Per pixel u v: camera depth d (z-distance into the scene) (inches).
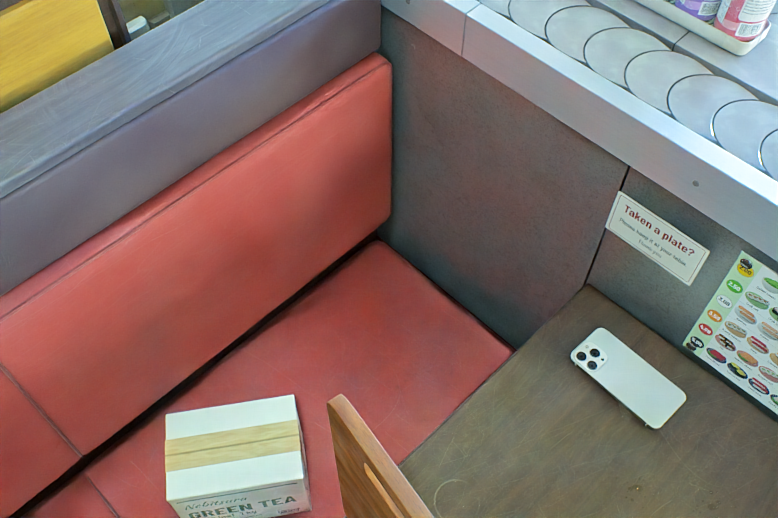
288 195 44.87
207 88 37.11
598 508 37.23
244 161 41.01
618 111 35.23
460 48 40.73
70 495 48.85
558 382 40.97
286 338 55.10
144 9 55.03
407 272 58.43
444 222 53.92
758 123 34.78
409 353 54.36
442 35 41.17
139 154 36.49
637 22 38.48
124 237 37.96
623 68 36.81
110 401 44.39
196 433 44.74
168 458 43.88
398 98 48.82
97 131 33.76
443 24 40.58
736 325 37.77
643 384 40.55
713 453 38.78
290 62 40.30
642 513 37.10
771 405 39.39
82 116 33.90
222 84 37.67
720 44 37.15
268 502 45.59
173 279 41.78
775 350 36.84
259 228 44.71
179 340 45.74
